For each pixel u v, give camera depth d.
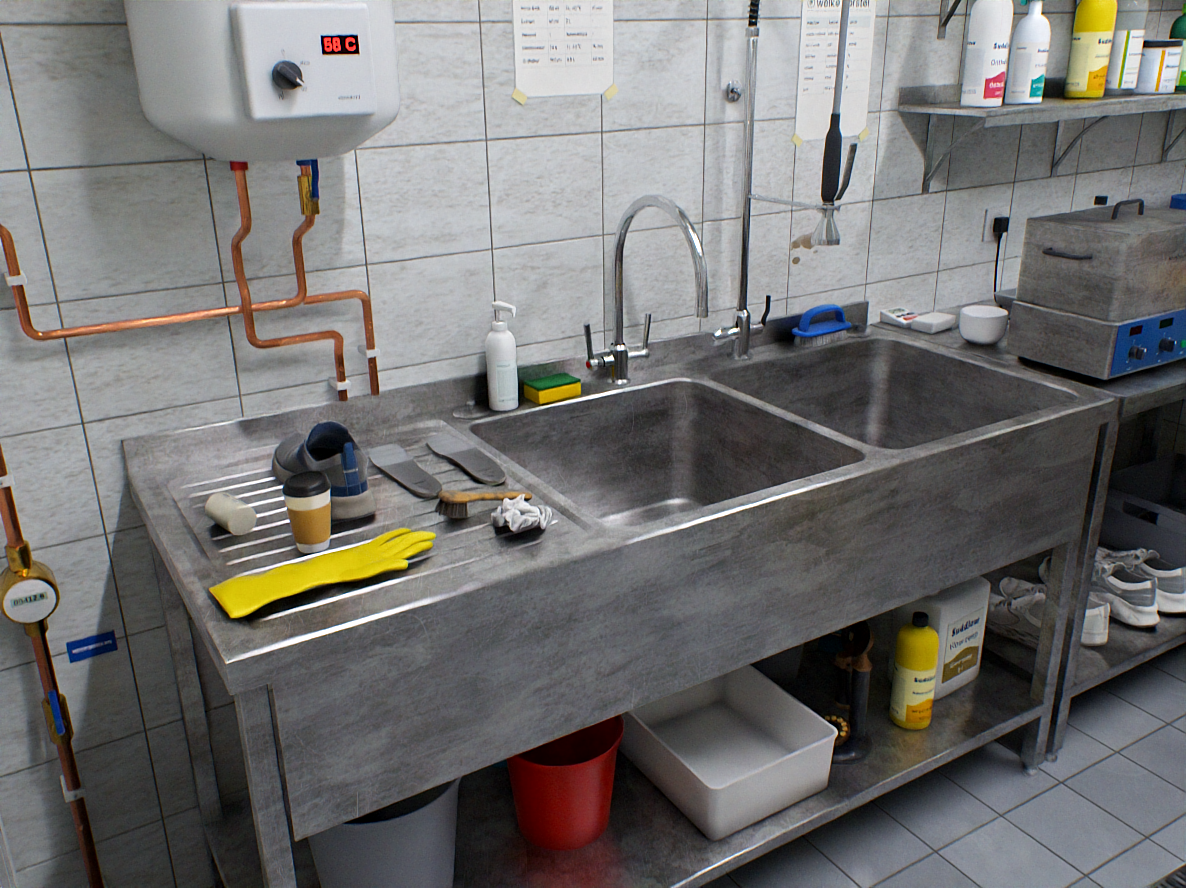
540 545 1.508
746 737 2.198
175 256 1.710
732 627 1.677
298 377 1.879
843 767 2.108
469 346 2.039
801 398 2.407
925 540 1.872
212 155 1.478
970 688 2.353
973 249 2.719
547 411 2.057
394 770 1.413
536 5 1.898
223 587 1.363
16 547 1.657
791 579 1.716
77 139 1.589
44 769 1.857
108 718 1.889
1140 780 2.363
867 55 2.334
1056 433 1.971
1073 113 2.374
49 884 1.928
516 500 1.577
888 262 2.571
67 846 1.923
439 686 1.410
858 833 2.217
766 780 1.933
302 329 1.856
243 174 1.589
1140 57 2.519
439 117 1.870
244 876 1.864
